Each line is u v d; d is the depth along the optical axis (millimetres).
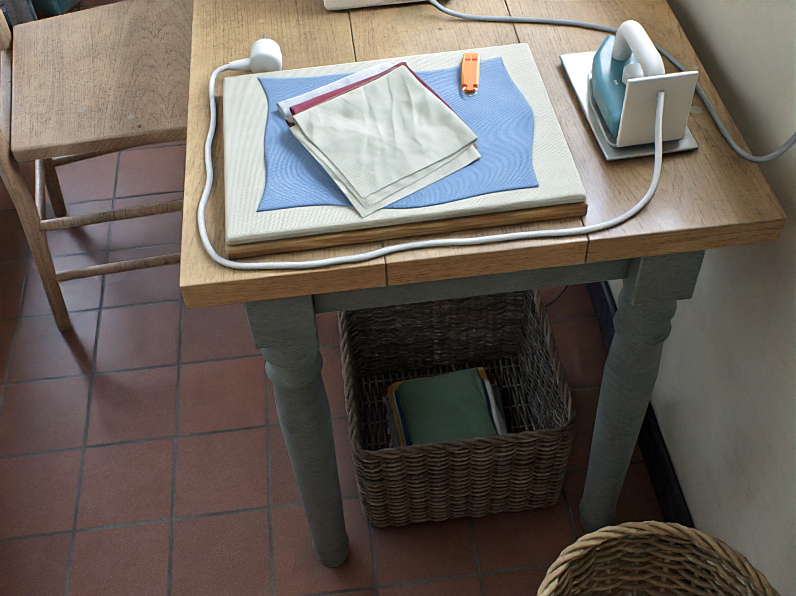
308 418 1189
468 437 1594
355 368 1744
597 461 1382
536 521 1563
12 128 1576
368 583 1505
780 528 1129
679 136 992
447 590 1492
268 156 982
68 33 1754
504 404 1712
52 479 1657
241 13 1217
